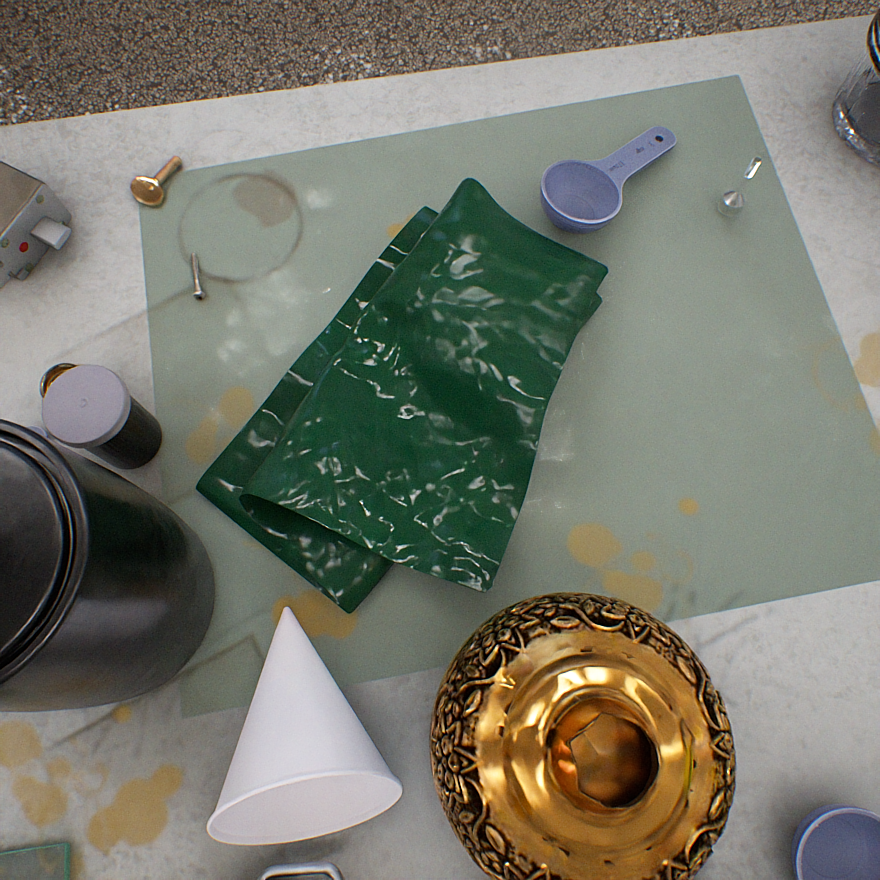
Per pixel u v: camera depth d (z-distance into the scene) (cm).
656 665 23.5
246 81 149.6
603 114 41.5
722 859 30.6
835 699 32.3
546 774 21.8
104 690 26.6
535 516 35.0
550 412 36.5
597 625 24.1
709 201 39.7
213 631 33.8
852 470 35.3
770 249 38.8
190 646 31.2
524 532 34.8
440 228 36.1
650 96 41.8
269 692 29.5
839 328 37.4
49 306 38.8
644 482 35.3
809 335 37.3
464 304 34.6
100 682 25.6
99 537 22.4
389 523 33.1
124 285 39.1
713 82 42.0
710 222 39.4
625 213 39.6
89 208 40.5
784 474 35.3
